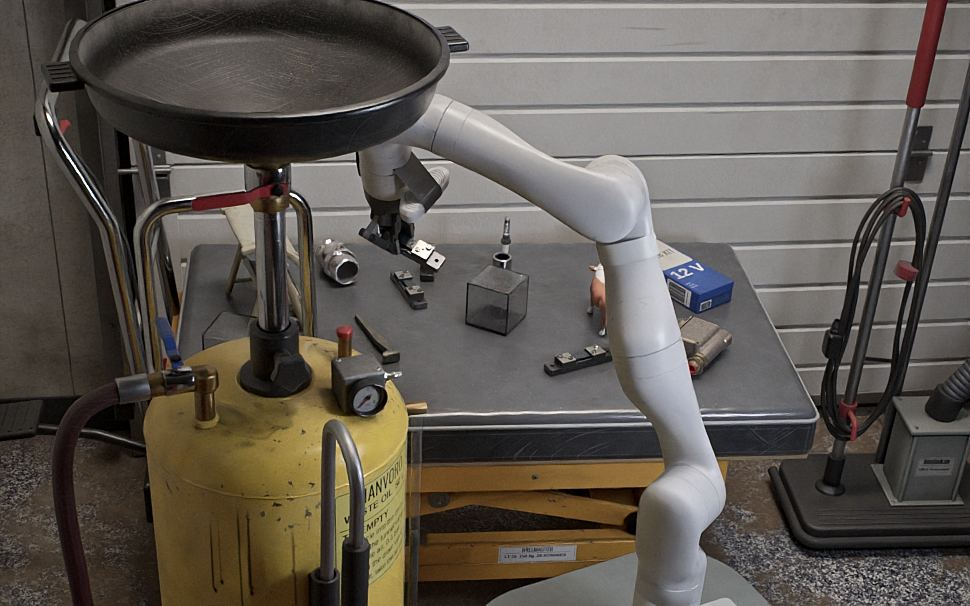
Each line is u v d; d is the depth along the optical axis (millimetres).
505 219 2589
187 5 1723
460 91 2682
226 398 1791
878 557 2812
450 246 2664
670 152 2822
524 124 2740
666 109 2773
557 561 2442
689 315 2496
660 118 2778
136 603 2592
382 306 2465
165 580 1896
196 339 2347
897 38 2766
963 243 3051
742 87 2770
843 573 2767
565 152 2785
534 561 2438
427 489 2292
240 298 2462
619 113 2759
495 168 1774
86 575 1778
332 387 1816
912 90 2423
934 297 3115
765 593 2706
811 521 2794
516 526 2832
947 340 3185
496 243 2686
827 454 2984
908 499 2853
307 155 1474
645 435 2260
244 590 1806
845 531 2785
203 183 2700
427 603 2633
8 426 2435
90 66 1591
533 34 2645
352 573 1614
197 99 1677
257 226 1695
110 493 2851
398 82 1686
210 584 1818
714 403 2273
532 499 2445
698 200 2895
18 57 2571
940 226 2669
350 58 1741
